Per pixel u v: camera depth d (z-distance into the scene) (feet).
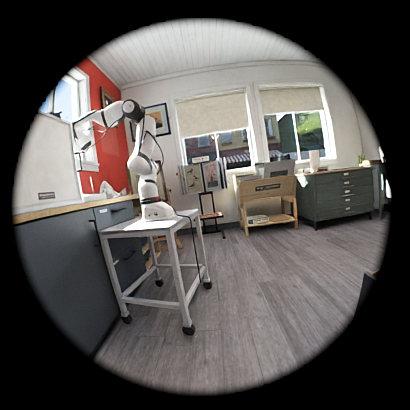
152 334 2.861
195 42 6.270
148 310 3.568
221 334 2.689
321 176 6.346
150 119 3.035
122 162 8.133
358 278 3.229
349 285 3.121
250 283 4.056
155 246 6.317
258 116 8.412
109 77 7.245
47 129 2.138
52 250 1.939
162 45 6.151
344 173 6.274
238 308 3.267
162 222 2.869
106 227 3.234
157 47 6.217
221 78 8.224
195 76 8.266
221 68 8.094
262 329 2.638
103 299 2.747
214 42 6.388
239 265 5.056
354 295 2.776
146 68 7.499
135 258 4.229
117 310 3.068
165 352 2.445
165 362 2.252
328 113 8.181
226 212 9.156
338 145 8.376
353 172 6.246
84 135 3.110
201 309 3.409
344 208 6.464
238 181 8.088
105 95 6.869
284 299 3.260
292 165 6.726
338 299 2.844
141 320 3.262
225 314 3.160
